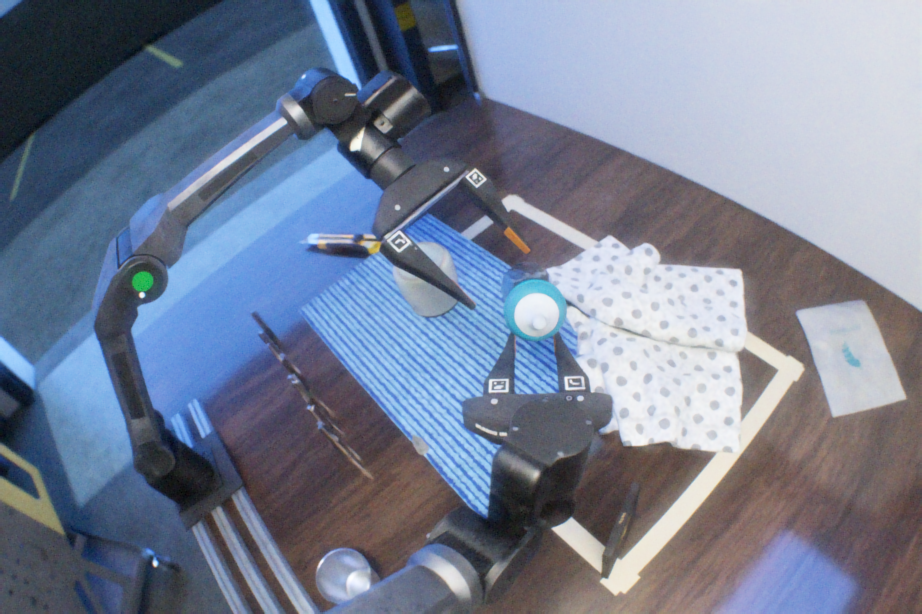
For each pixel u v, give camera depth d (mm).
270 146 502
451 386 758
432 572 304
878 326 625
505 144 1121
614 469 623
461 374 767
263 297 991
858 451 529
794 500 524
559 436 345
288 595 584
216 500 691
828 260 726
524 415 362
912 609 373
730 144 785
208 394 865
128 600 1184
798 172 698
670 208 884
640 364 661
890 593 400
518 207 975
